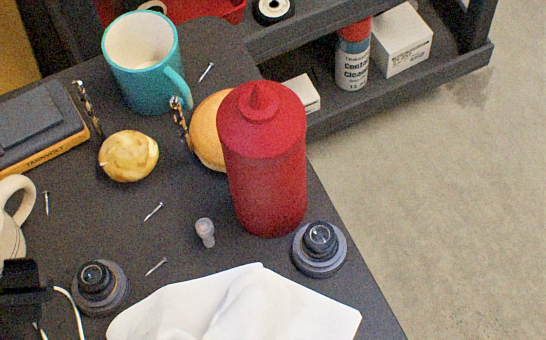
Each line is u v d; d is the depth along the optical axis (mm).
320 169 1755
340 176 1745
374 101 1634
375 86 1686
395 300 1613
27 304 758
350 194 1724
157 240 892
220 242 888
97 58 1009
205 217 902
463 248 1656
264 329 803
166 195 917
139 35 951
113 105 976
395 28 1647
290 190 802
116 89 986
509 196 1704
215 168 910
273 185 776
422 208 1701
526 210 1688
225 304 811
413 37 1635
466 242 1662
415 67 1703
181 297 847
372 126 1797
